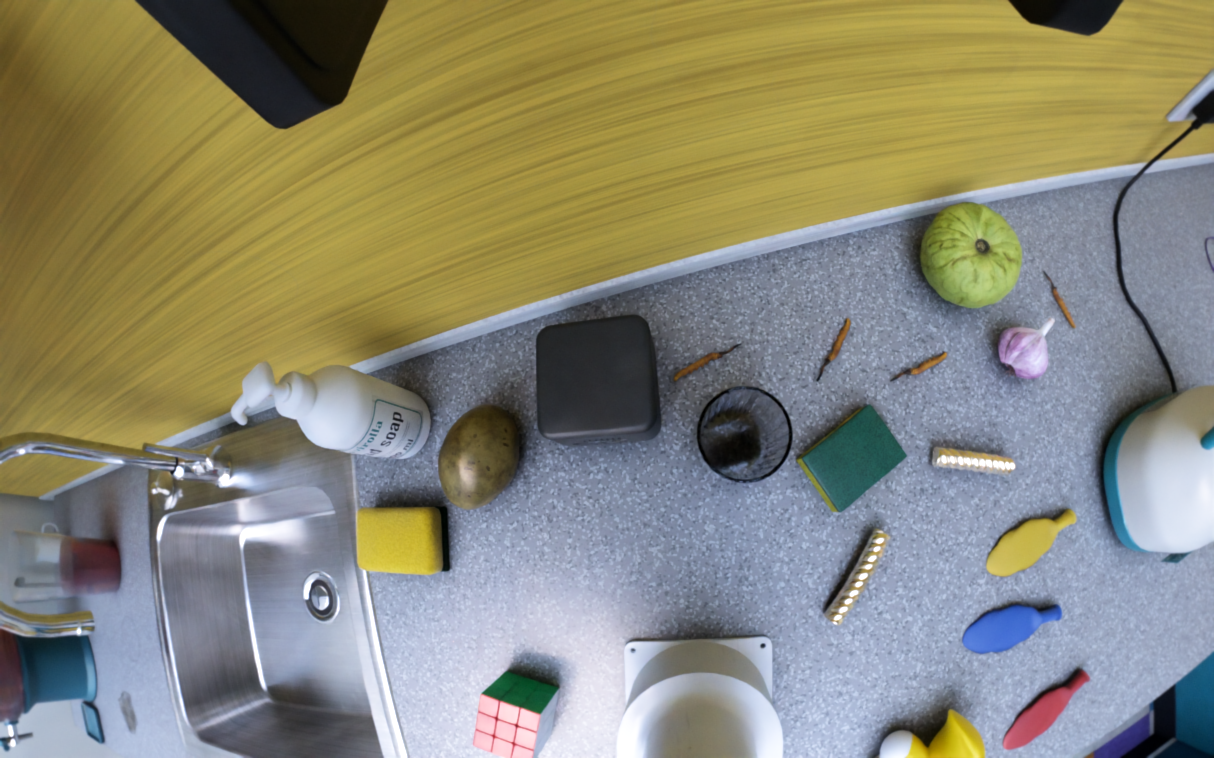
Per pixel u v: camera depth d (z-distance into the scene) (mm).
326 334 386
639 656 344
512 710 306
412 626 396
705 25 181
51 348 239
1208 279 270
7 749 252
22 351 221
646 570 368
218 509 515
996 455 307
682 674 274
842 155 295
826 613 317
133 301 242
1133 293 306
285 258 270
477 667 373
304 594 611
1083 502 282
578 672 355
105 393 344
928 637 296
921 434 343
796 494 357
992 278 295
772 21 180
